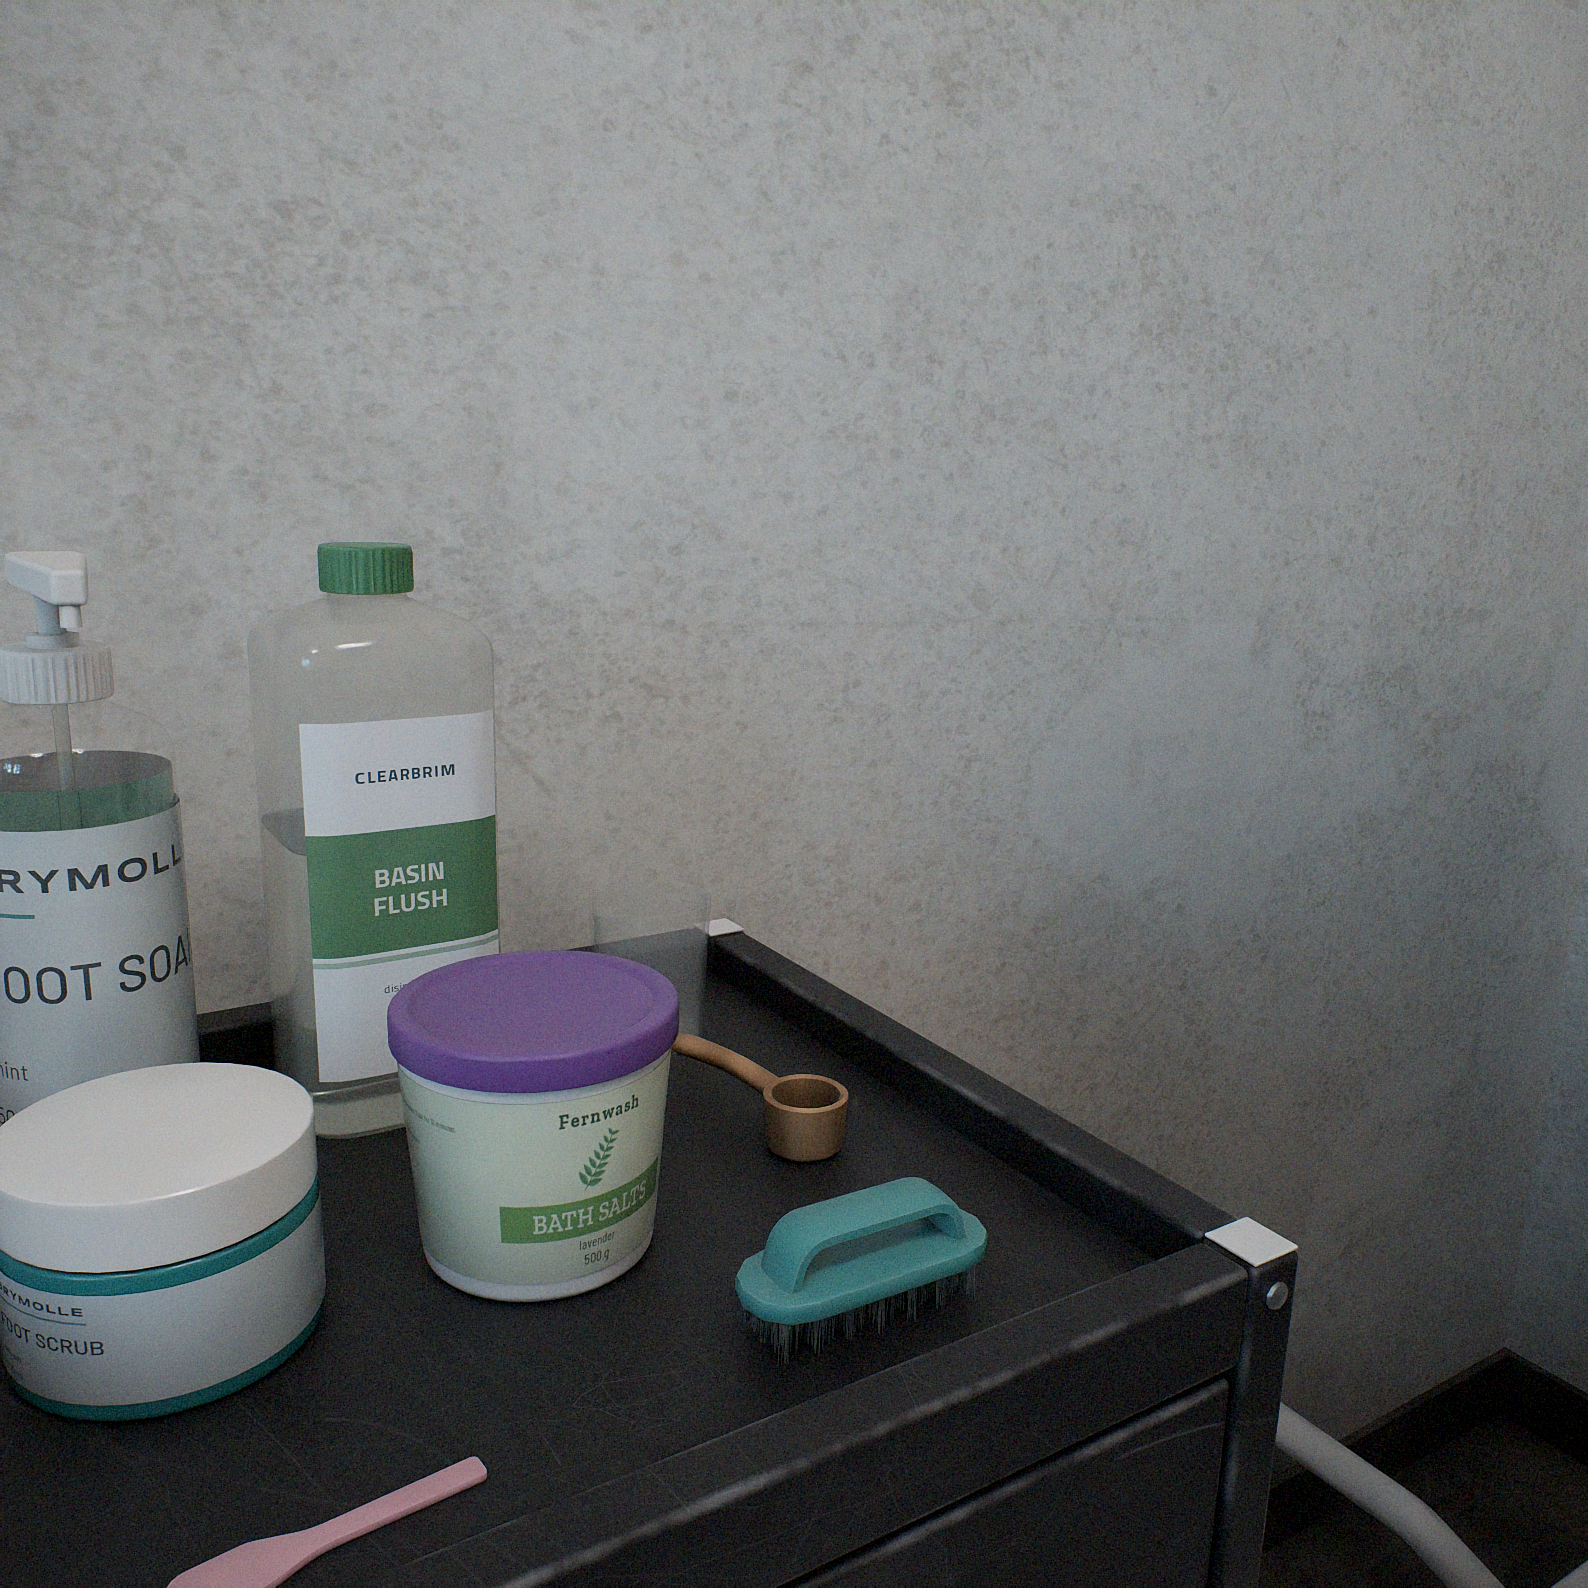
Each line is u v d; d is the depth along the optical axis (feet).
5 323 1.777
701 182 2.252
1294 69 2.922
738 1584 1.054
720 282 2.307
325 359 1.996
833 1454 1.082
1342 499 3.303
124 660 1.935
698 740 2.470
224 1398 1.207
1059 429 2.777
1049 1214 1.545
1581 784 4.199
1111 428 2.852
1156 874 3.221
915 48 2.416
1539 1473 4.431
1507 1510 4.266
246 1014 1.891
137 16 1.785
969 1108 1.710
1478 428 3.539
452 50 2.002
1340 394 3.220
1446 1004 4.040
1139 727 3.085
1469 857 3.941
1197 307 2.913
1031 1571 1.257
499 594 2.212
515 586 2.224
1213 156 2.849
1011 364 2.676
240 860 2.078
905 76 2.417
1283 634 3.289
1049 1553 1.266
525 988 1.439
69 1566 1.021
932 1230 1.382
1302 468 3.202
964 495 2.681
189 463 1.927
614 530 2.297
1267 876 3.451
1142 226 2.784
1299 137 2.972
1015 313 2.656
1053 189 2.643
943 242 2.532
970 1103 1.707
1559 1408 4.528
